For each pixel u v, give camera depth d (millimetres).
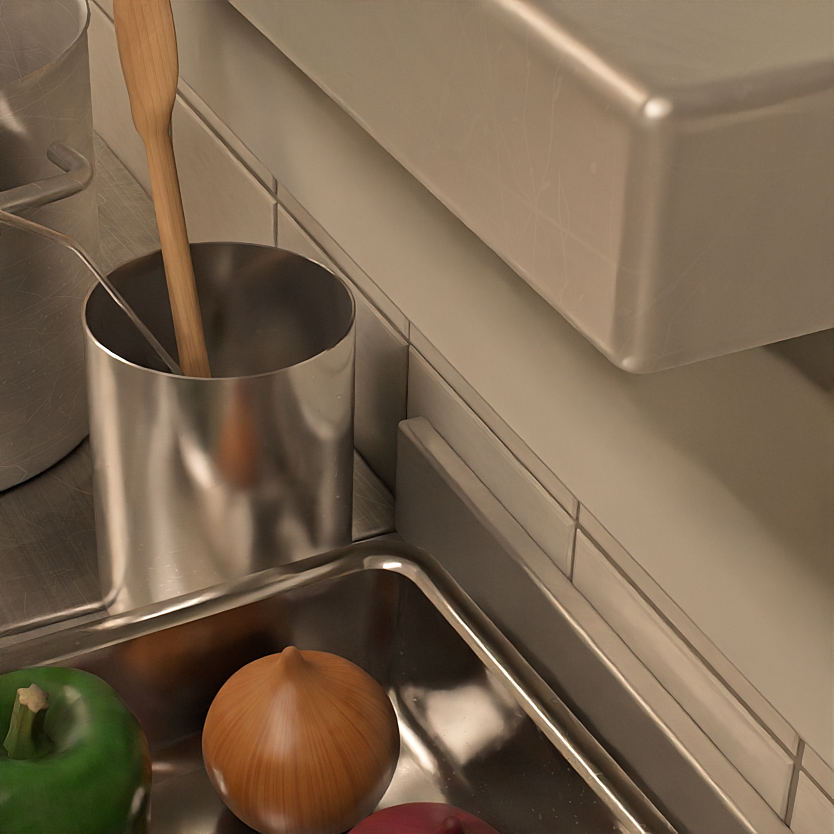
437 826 687
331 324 873
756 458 584
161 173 862
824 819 694
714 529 613
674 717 755
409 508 923
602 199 160
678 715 756
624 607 792
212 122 1095
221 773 757
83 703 708
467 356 744
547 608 816
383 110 194
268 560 841
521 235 174
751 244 162
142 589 855
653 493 642
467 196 182
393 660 837
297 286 879
